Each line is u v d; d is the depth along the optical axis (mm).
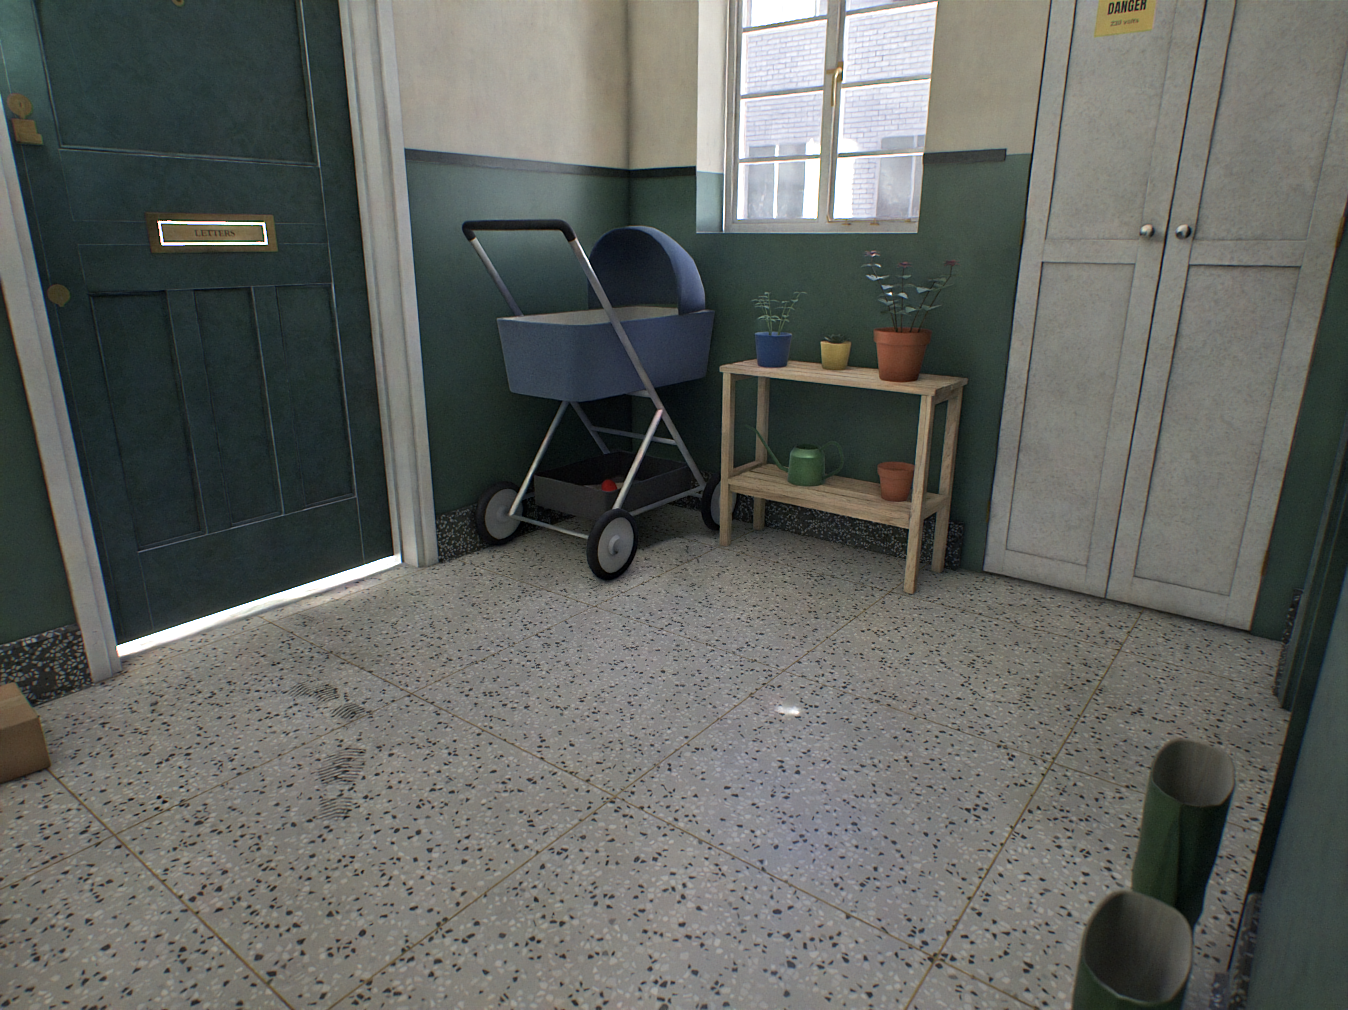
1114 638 2218
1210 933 1277
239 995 1167
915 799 1579
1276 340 2068
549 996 1167
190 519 2212
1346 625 835
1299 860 750
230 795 1584
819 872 1396
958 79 2354
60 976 1196
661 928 1282
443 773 1651
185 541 2202
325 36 2244
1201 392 2188
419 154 2403
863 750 1729
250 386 2271
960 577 2613
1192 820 1005
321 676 2013
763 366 2675
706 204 3003
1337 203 1934
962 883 1374
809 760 1696
